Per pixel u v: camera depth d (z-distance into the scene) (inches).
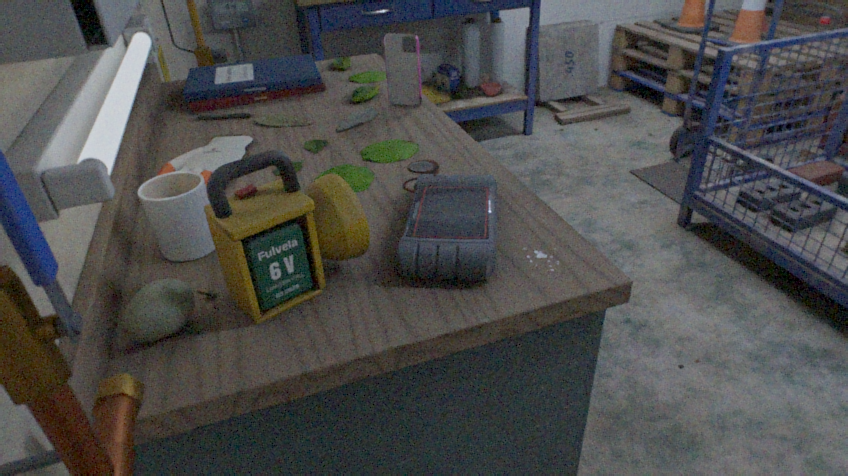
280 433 23.39
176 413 20.50
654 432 59.72
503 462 30.24
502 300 24.70
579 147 122.88
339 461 25.59
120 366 22.30
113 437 14.97
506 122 137.42
